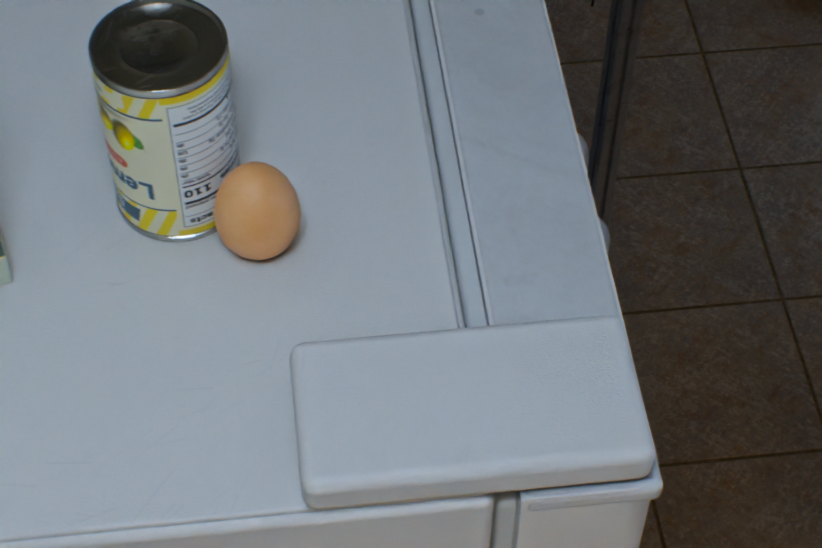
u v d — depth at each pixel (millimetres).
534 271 854
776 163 3275
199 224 851
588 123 3338
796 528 2761
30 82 929
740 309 3047
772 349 2991
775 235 3159
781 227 3172
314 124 912
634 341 2998
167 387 801
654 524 2762
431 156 903
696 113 3359
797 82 3417
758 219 3185
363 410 765
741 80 3419
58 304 832
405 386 774
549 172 897
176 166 813
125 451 778
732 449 2856
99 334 820
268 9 969
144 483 767
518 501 782
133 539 756
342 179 886
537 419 763
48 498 762
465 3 980
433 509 767
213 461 775
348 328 824
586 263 857
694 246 3140
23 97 922
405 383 775
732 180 3246
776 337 3008
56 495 763
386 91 928
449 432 758
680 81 3415
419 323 827
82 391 799
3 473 770
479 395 771
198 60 790
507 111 925
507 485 757
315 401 768
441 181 907
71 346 816
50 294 836
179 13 810
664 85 3408
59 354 813
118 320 826
